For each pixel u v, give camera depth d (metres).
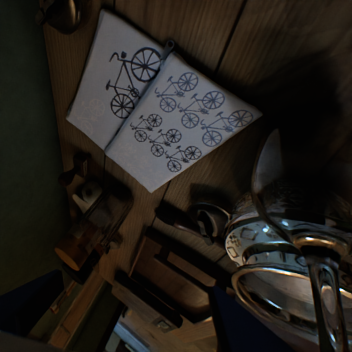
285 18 0.144
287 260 0.142
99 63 0.244
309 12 0.136
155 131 0.248
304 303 0.166
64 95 0.331
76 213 0.586
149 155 0.273
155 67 0.209
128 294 0.599
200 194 0.274
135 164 0.299
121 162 0.312
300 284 0.192
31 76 0.300
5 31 0.242
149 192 0.339
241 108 0.175
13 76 0.275
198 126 0.211
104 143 0.321
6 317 0.068
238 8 0.155
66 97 0.331
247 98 0.183
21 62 0.277
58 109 0.361
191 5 0.171
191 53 0.190
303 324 0.159
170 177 0.268
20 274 0.517
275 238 0.154
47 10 0.202
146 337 4.215
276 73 0.163
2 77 0.263
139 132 0.263
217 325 0.055
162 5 0.183
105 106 0.279
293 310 0.166
